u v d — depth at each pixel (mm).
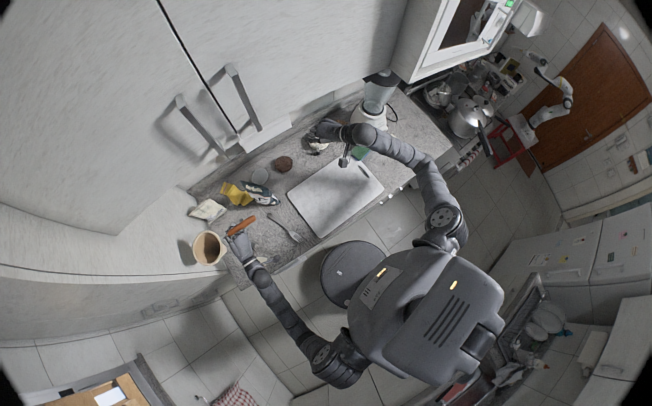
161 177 319
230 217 922
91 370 219
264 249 879
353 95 1040
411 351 189
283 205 937
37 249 100
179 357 718
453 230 428
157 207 582
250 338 1483
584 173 1200
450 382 640
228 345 1189
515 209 1787
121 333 492
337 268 1430
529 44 1176
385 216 1802
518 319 706
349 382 334
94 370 232
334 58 338
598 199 1028
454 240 425
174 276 479
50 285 106
